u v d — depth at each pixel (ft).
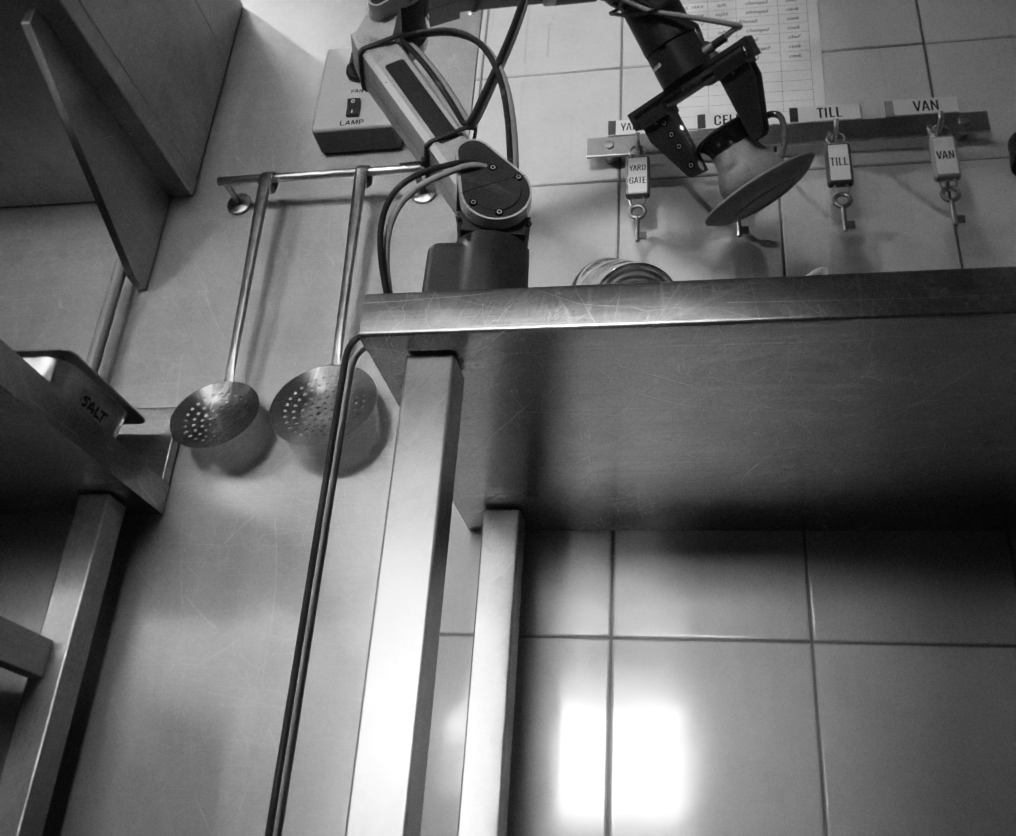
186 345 4.369
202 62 4.885
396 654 2.235
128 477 3.754
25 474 3.708
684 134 3.577
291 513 3.901
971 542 3.411
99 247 4.725
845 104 4.354
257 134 4.895
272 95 5.004
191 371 4.299
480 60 4.871
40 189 4.797
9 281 4.722
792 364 2.533
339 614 3.675
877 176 4.168
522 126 4.627
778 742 3.221
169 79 4.570
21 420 3.290
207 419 3.979
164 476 4.013
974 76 4.321
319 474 3.960
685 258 4.140
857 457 2.979
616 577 3.563
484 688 3.223
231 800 3.430
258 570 3.812
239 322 4.167
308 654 2.471
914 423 2.768
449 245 2.828
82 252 4.729
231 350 4.119
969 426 2.762
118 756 3.568
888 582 3.396
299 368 4.211
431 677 2.286
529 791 3.280
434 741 3.406
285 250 4.523
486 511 3.507
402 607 2.284
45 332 4.539
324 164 4.727
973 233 3.964
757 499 3.304
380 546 3.773
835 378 2.580
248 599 3.764
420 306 2.543
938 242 3.973
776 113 3.471
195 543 3.911
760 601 3.439
